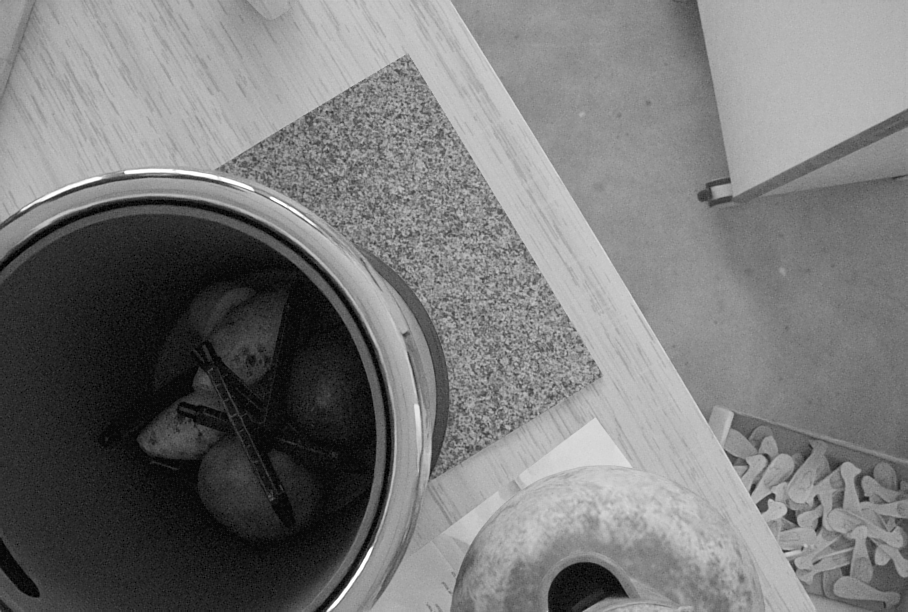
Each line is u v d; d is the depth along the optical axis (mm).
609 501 529
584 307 673
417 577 667
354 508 603
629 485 540
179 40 681
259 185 392
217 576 517
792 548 1566
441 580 667
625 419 671
